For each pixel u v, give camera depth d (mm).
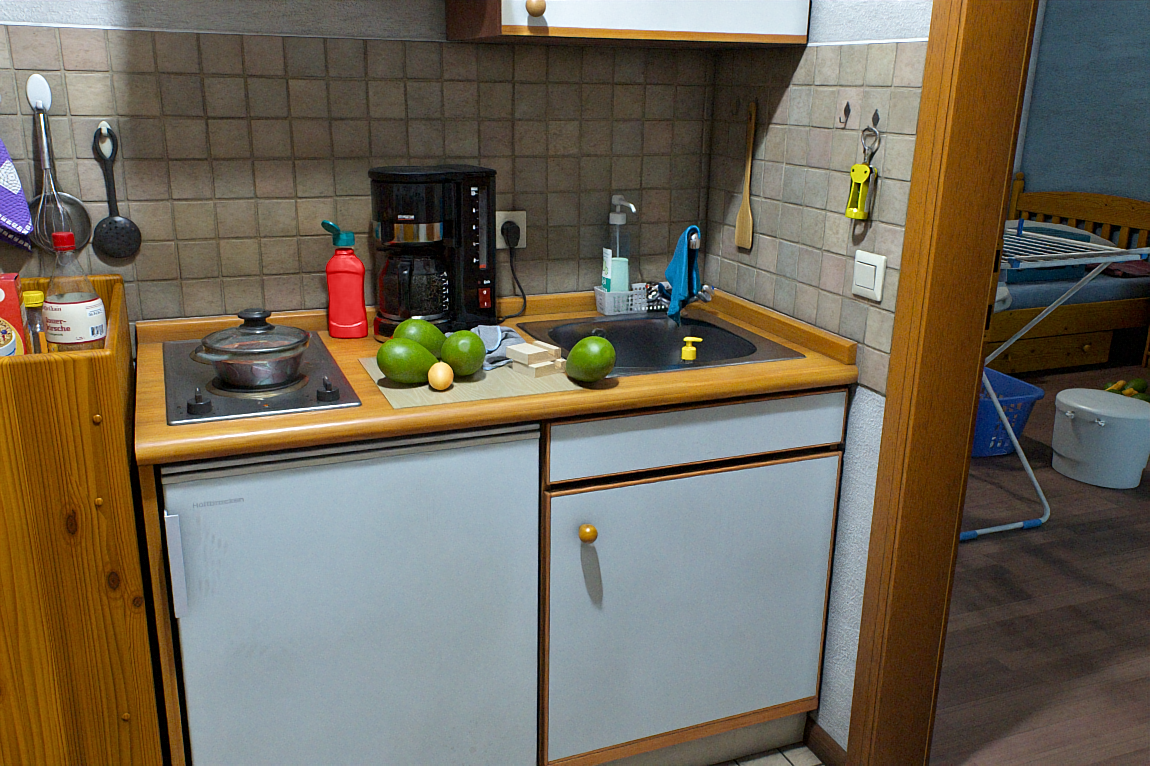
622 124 2200
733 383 1780
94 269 1885
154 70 1831
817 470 1928
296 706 1648
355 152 2002
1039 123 5980
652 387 1727
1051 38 5851
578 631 1821
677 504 1825
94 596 1448
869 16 1767
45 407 1352
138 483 1811
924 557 1851
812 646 2053
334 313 1987
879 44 1742
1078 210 5722
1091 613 2721
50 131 1787
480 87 2060
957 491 1836
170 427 1486
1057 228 5525
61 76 1781
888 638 1875
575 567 1779
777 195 2069
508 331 1987
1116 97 5500
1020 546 3103
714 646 1954
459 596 1706
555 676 1829
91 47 1785
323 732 1681
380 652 1679
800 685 2071
